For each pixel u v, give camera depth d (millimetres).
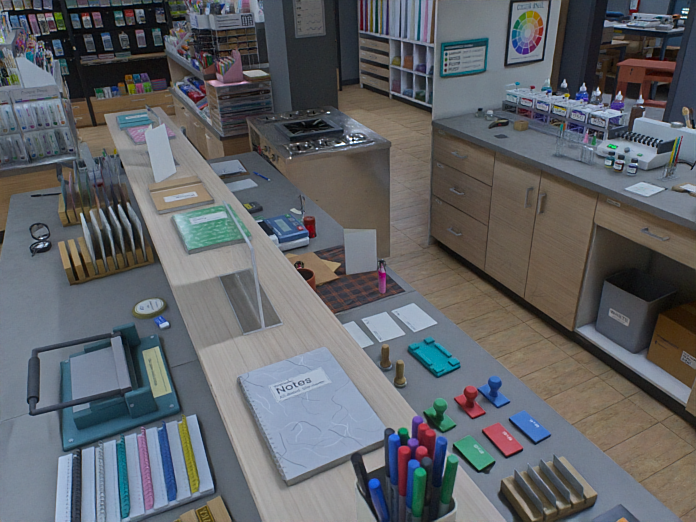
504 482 1027
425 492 499
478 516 606
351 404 750
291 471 655
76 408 1212
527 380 2602
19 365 1435
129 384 1240
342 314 1585
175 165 1716
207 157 5348
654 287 2623
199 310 990
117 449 1156
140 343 1476
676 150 2354
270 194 2426
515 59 3503
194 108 5321
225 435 1194
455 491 636
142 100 7250
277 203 2332
